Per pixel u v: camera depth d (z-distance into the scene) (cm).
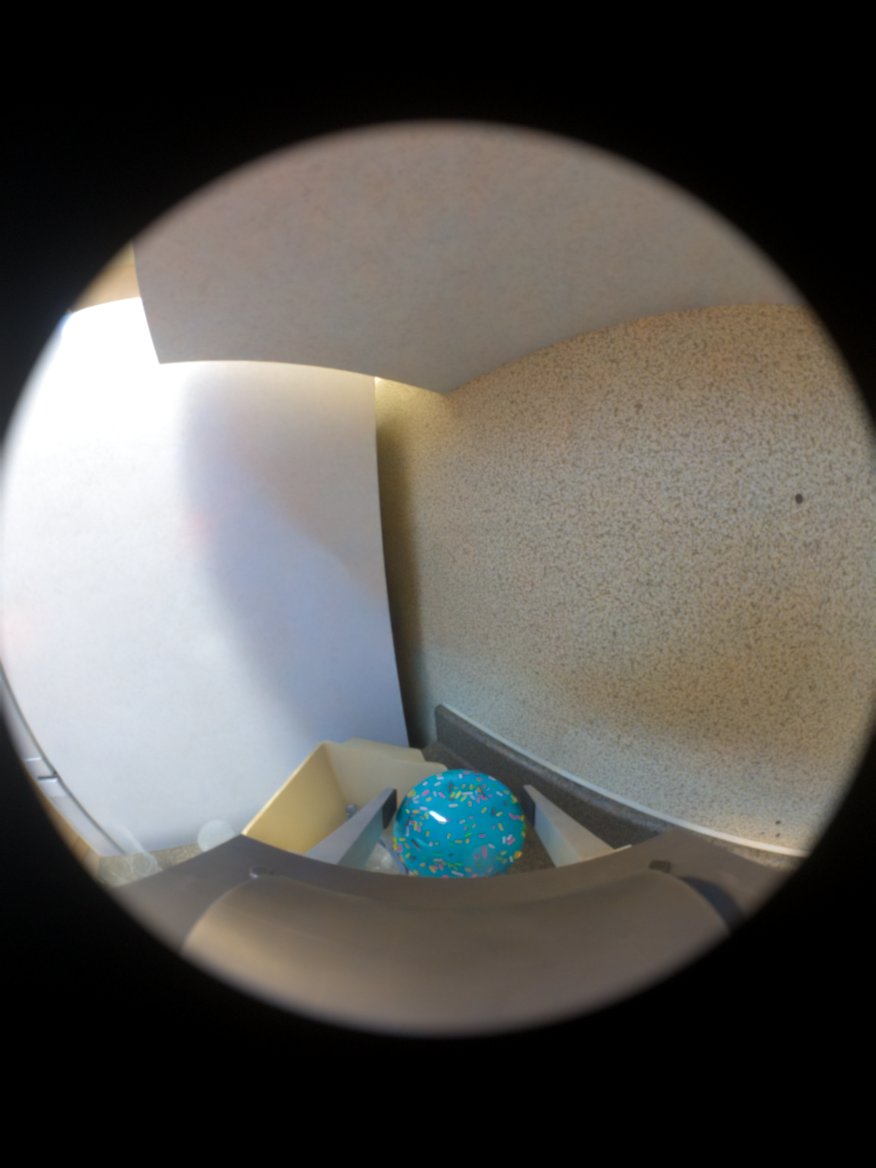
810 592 7.2
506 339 17.9
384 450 42.4
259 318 11.1
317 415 26.2
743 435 9.4
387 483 43.2
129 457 13.7
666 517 15.3
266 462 23.6
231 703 23.2
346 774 25.9
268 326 12.3
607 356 15.0
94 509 11.9
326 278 9.4
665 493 15.0
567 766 24.8
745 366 7.3
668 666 16.4
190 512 19.3
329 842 7.3
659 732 16.8
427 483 35.3
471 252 8.5
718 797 11.3
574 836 7.3
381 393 40.5
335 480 29.1
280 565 26.3
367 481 31.7
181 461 17.7
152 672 17.2
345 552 31.1
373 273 9.8
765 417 7.6
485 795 13.0
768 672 9.7
